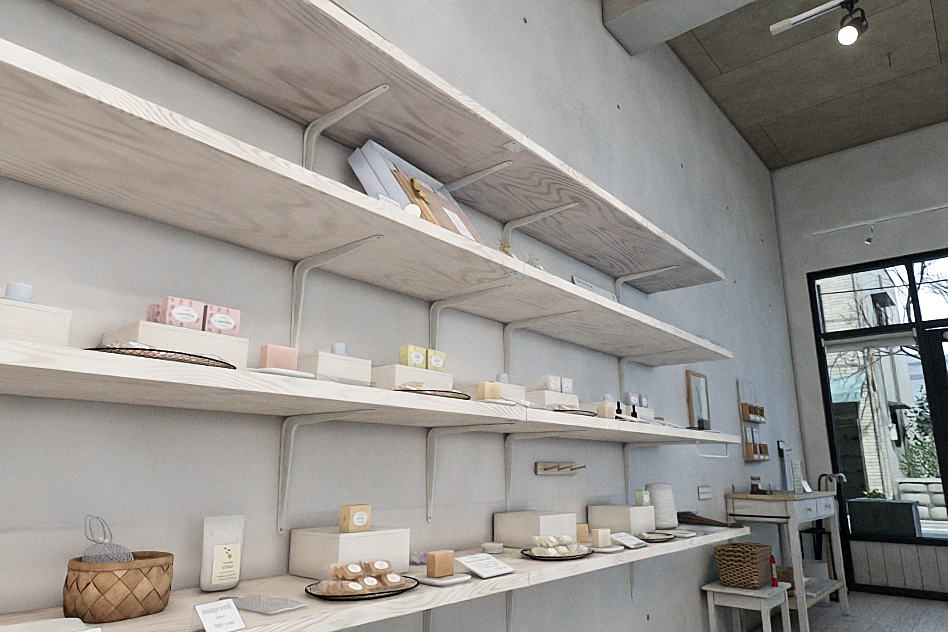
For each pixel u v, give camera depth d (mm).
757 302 5056
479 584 1408
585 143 3094
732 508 3797
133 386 1006
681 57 4442
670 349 2821
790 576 3950
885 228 5372
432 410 1383
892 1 3904
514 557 1810
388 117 1704
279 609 1086
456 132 1778
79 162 1121
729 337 4370
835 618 4146
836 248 5594
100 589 1020
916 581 4863
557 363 2586
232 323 1296
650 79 3936
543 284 1843
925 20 4067
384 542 1489
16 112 965
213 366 1043
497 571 1489
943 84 4738
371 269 1714
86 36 1335
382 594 1246
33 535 1132
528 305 2079
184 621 1032
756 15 4029
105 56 1359
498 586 1457
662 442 2809
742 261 4903
